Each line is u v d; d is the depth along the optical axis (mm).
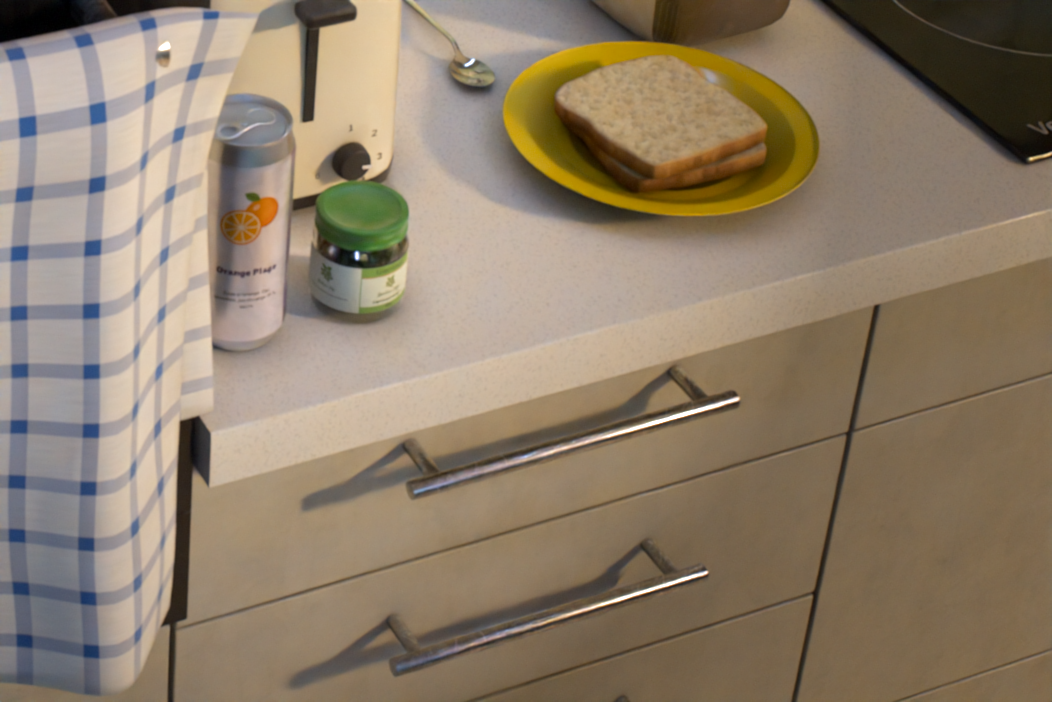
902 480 1800
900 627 1888
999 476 1842
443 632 1688
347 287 1526
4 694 1556
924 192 1664
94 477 1324
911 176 1679
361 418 1498
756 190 1634
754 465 1727
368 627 1656
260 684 1643
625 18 1806
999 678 1973
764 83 1736
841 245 1615
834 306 1614
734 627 1809
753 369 1677
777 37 1823
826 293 1604
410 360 1514
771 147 1686
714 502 1730
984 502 1851
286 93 1579
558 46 1810
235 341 1508
